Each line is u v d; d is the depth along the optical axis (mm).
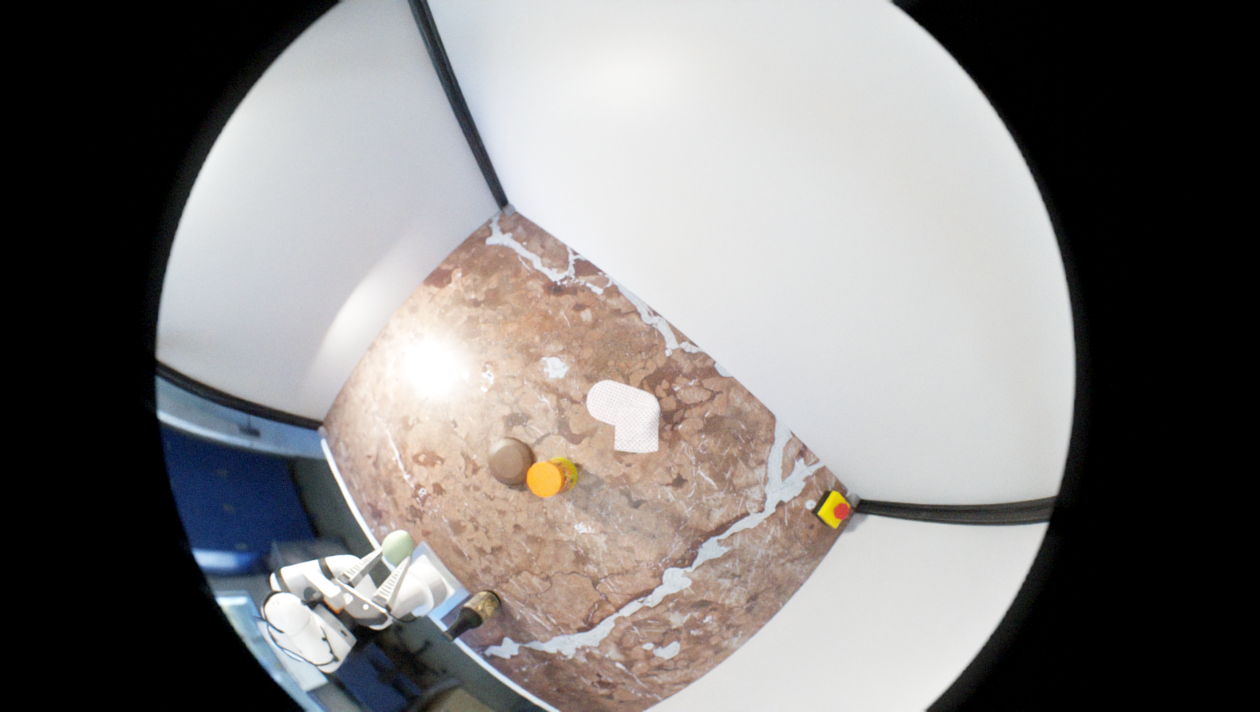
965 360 153
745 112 190
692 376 686
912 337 216
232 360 267
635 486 629
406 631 1164
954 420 197
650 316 729
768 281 368
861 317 272
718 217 346
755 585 543
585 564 585
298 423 567
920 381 234
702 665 481
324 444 679
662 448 648
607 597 560
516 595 563
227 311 211
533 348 721
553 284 765
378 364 737
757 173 246
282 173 200
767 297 395
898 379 270
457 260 811
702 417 661
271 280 323
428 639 1161
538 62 259
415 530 608
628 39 173
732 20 100
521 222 833
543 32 197
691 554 580
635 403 674
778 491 604
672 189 361
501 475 628
